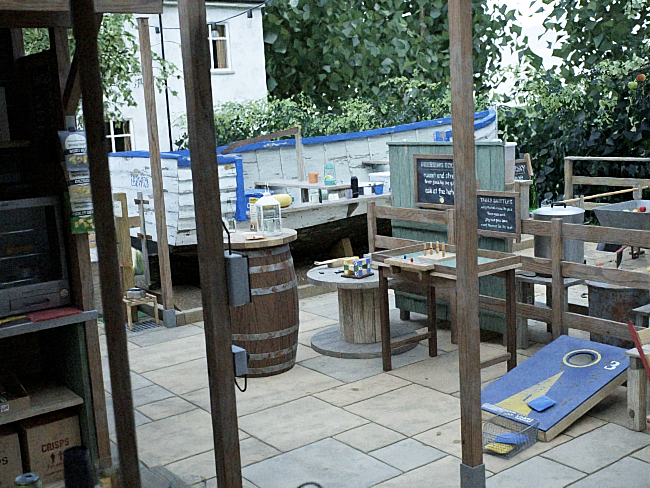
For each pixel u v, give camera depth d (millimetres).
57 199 3646
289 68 24870
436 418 4548
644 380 4190
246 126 18565
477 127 9074
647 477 3716
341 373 5404
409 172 6274
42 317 3536
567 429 4294
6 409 3578
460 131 3341
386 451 4152
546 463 3913
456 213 3425
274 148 9249
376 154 9996
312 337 6118
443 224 5844
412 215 6093
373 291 5837
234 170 7103
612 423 4341
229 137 18744
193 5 2536
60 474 3743
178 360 5893
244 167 9033
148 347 6266
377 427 4464
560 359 4758
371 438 4323
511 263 4902
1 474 3571
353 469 3966
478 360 3519
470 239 3415
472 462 3564
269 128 17403
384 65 24357
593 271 4881
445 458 4031
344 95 26930
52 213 3659
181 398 5109
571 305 5791
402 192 6367
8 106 4012
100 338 6607
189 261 7778
